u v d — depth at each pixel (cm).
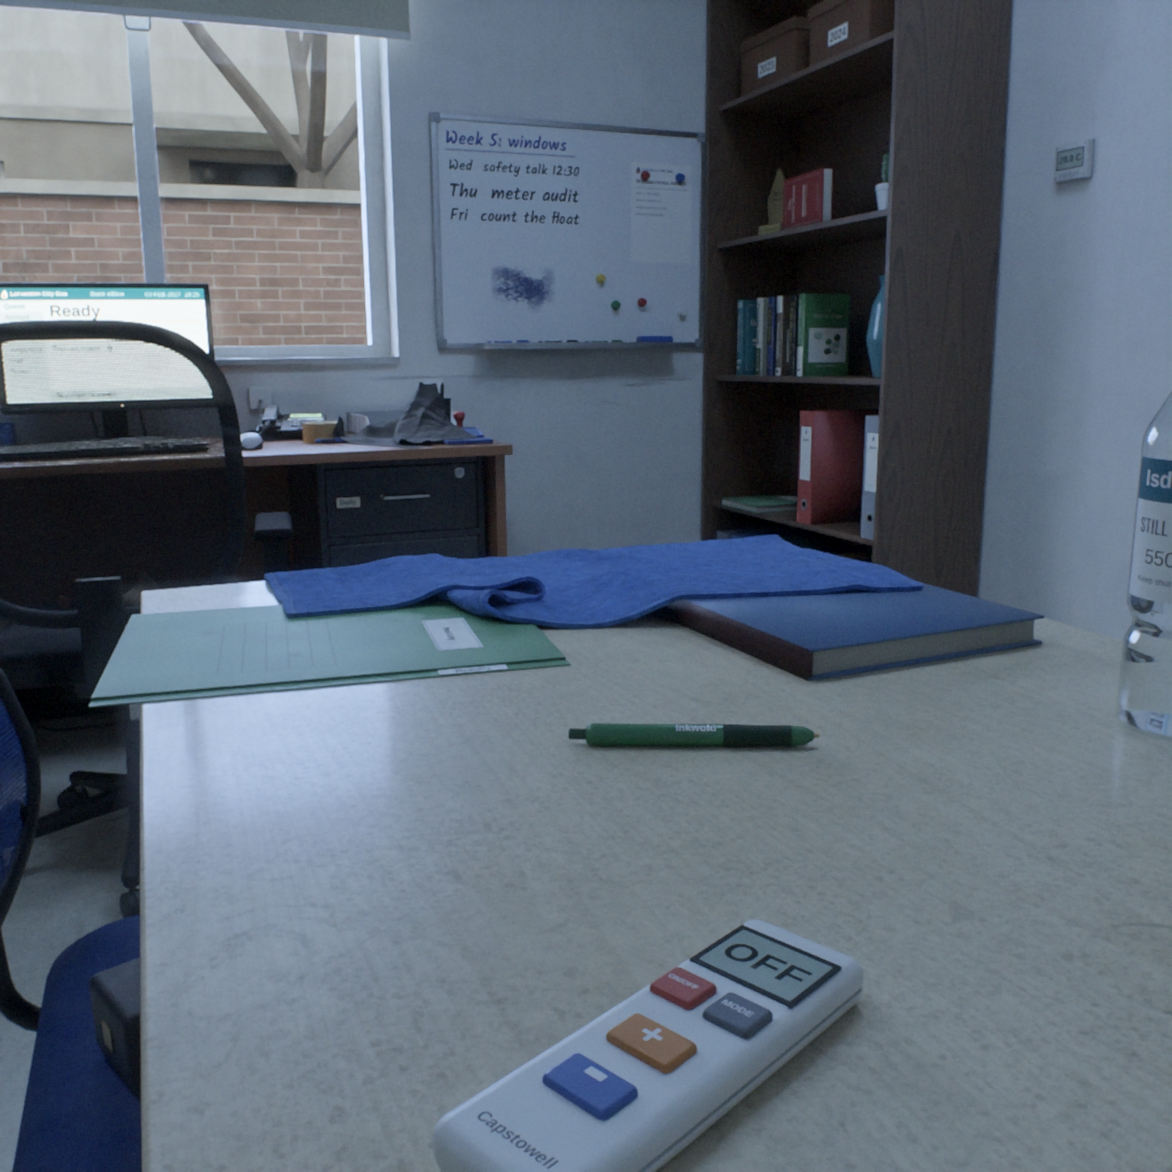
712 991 33.0
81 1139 68.2
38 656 180.6
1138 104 225.9
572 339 326.3
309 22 277.3
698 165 330.7
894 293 256.7
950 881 43.5
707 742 58.8
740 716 64.2
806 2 329.2
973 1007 34.9
